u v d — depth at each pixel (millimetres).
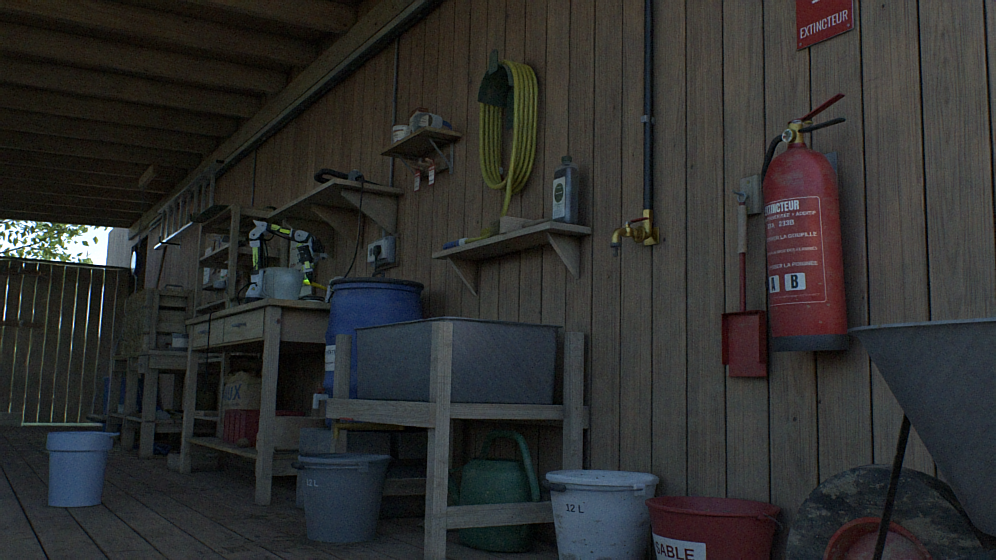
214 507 3489
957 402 1044
